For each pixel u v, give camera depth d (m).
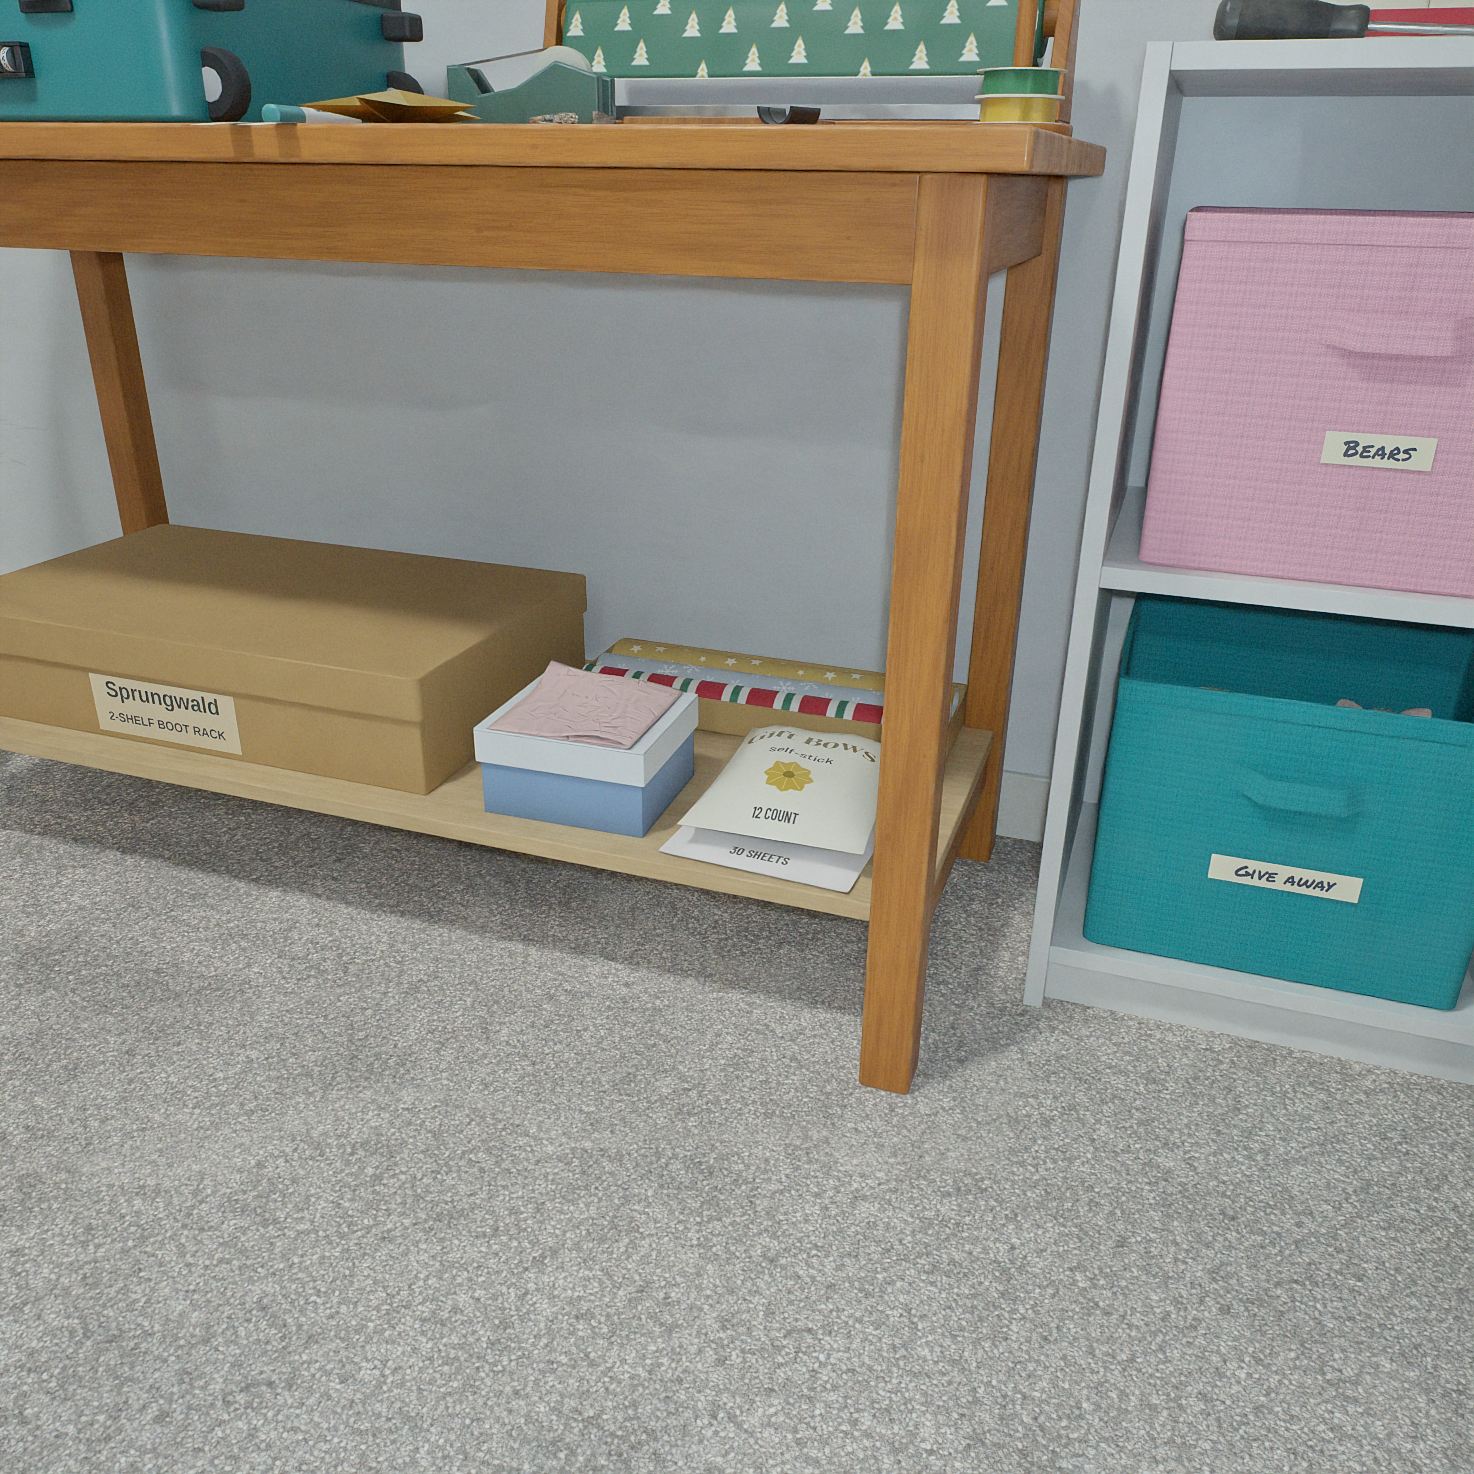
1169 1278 0.917
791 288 1.376
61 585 1.432
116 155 0.966
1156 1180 1.007
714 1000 1.218
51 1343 0.853
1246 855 1.102
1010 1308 0.891
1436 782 1.027
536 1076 1.112
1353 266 0.909
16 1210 0.961
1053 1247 0.942
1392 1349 0.864
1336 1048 1.150
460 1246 0.935
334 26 1.155
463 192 0.928
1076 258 1.270
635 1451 0.787
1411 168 1.130
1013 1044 1.162
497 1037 1.161
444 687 1.232
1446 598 0.970
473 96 1.155
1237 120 1.161
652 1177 1.002
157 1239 0.937
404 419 1.602
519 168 0.907
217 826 1.525
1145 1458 0.788
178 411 1.716
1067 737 1.101
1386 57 0.845
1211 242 0.935
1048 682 1.449
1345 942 1.104
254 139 0.922
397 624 1.326
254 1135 1.039
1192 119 1.172
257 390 1.660
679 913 1.360
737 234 0.873
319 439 1.656
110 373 1.624
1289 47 0.861
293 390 1.641
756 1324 0.875
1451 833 1.038
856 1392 0.828
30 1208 0.963
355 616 1.348
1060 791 1.123
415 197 0.942
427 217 0.945
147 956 1.272
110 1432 0.794
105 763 1.316
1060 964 1.212
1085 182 1.241
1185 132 1.178
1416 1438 0.803
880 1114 1.073
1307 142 1.149
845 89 1.282
